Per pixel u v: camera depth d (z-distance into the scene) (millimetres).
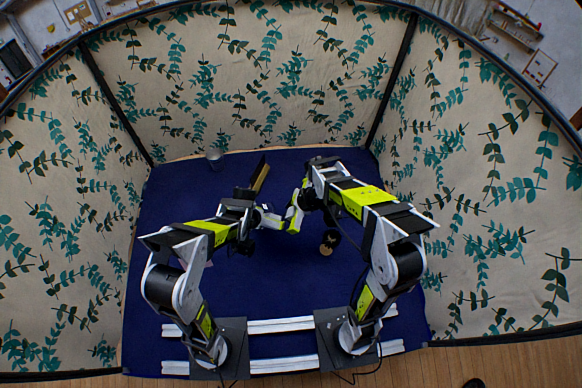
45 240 390
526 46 1698
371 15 453
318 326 610
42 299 366
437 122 513
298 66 626
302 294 707
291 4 438
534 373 1111
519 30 1710
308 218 821
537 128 227
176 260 763
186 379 1293
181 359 626
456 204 504
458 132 446
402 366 1296
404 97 640
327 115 837
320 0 422
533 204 273
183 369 582
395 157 763
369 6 427
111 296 646
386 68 613
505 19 1847
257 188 851
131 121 724
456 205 504
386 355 618
